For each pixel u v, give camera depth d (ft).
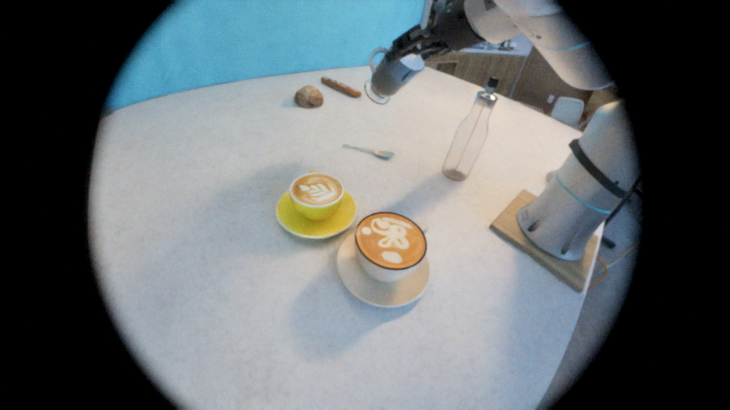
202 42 2.625
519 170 2.246
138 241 1.188
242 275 1.150
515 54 9.711
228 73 3.043
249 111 2.484
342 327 1.033
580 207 1.238
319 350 0.952
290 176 1.757
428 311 1.131
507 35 0.977
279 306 1.065
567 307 1.203
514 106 3.869
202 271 1.131
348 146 2.159
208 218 1.379
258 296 1.085
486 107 1.554
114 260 1.075
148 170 1.622
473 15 0.954
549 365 0.967
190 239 1.255
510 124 3.164
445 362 0.966
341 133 2.337
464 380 0.916
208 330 0.939
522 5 0.478
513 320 1.131
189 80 2.772
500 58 9.153
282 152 1.975
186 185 1.558
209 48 2.723
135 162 1.672
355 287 1.134
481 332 1.075
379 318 1.082
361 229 1.143
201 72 2.809
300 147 2.063
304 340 0.973
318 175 1.468
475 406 0.842
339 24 3.677
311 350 0.948
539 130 3.192
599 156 1.085
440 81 4.324
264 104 2.653
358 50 4.182
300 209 1.300
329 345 0.972
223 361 0.864
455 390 0.885
